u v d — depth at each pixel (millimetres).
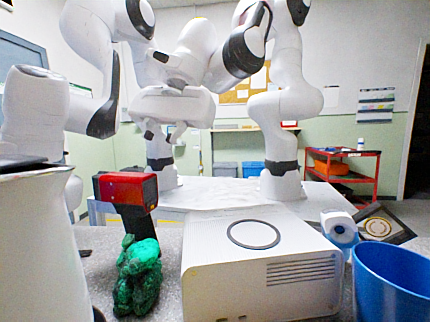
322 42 2539
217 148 2902
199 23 421
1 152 332
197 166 2978
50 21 2086
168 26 2699
